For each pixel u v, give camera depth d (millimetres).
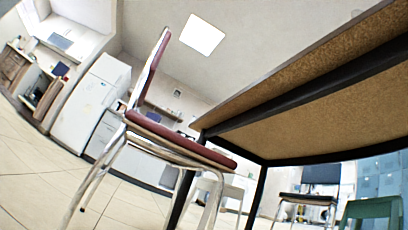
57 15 2096
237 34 1962
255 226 1812
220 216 2029
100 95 2009
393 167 957
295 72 377
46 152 904
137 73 3070
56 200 416
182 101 3383
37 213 240
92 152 1848
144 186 2120
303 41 1638
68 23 2244
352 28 192
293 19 1444
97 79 2034
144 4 1859
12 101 1200
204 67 2816
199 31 2103
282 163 1001
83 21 2350
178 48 2566
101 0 1832
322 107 445
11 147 412
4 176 209
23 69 1377
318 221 3139
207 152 449
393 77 195
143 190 1933
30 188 319
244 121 614
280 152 929
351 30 198
